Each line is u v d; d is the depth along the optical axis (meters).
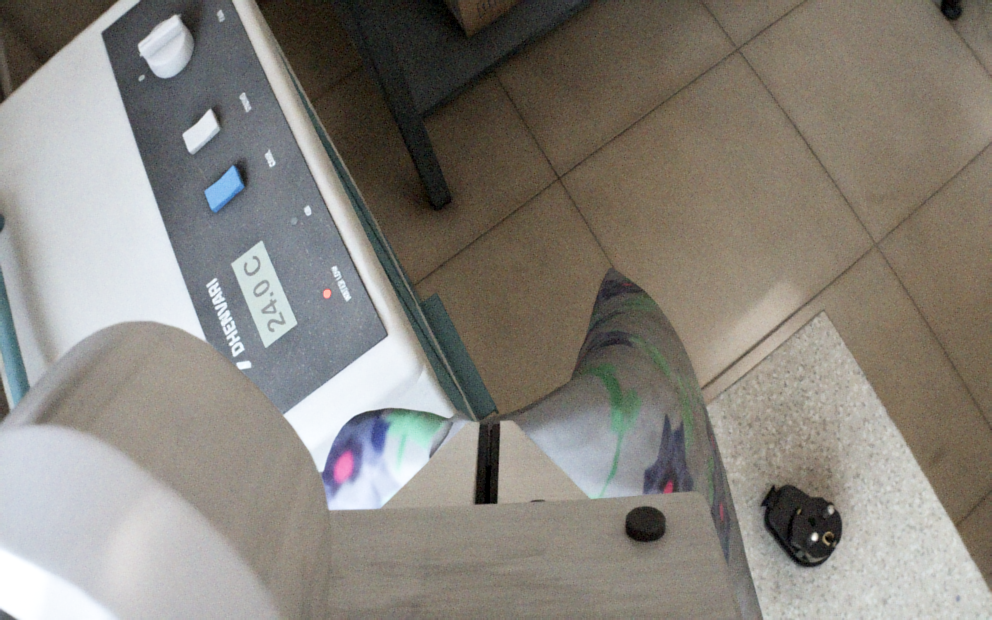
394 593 0.118
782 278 1.431
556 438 0.228
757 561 0.598
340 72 1.686
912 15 1.541
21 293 0.630
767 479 0.614
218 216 0.617
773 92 1.535
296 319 0.583
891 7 1.552
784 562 0.595
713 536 0.126
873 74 1.516
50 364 0.607
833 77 1.526
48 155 0.666
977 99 1.470
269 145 0.628
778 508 0.590
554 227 1.520
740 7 1.597
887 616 0.571
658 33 1.605
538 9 1.421
